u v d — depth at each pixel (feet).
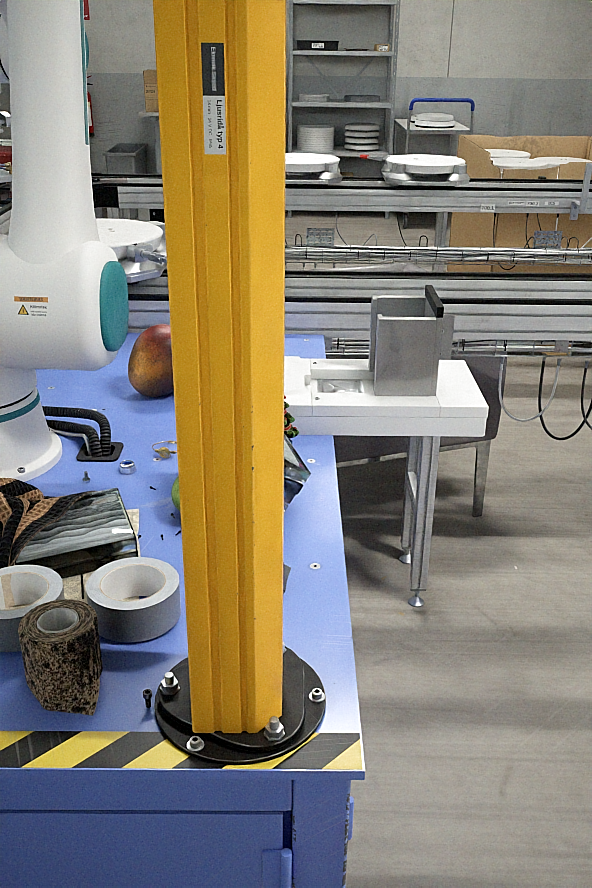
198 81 2.041
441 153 26.214
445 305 6.895
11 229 4.200
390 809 6.022
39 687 3.075
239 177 2.126
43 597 3.387
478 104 25.619
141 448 5.006
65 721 3.020
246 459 2.462
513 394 13.038
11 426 4.552
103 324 4.241
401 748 6.538
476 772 6.334
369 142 24.790
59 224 4.149
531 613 8.090
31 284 4.122
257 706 2.863
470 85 25.392
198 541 2.579
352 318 6.938
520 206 12.054
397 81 25.337
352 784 6.219
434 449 7.447
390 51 23.850
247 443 2.440
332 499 4.485
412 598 8.203
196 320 2.284
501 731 6.711
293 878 3.113
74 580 3.772
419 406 5.120
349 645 3.415
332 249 12.002
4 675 3.231
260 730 2.920
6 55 5.359
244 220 2.171
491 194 11.982
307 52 23.472
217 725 2.904
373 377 5.695
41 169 4.112
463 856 5.684
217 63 2.014
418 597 8.181
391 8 24.374
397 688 7.138
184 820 2.982
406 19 24.635
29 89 4.043
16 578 3.548
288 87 25.394
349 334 6.996
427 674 7.299
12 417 4.542
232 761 2.840
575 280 7.582
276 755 2.871
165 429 5.249
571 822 5.941
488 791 6.176
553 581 8.570
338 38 24.839
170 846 3.037
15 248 4.166
